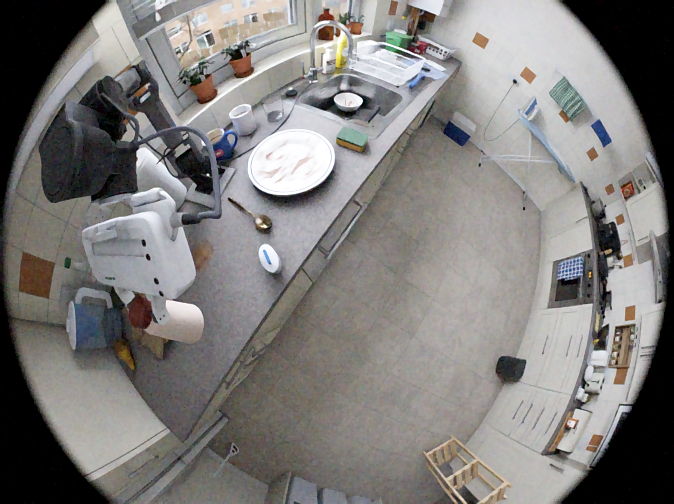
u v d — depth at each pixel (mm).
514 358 1044
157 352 370
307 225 498
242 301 439
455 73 1264
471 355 1242
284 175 517
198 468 591
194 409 340
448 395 1148
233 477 719
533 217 1677
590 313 509
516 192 1749
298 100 639
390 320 1312
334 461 966
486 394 1128
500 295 1387
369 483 876
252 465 888
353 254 1425
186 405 339
